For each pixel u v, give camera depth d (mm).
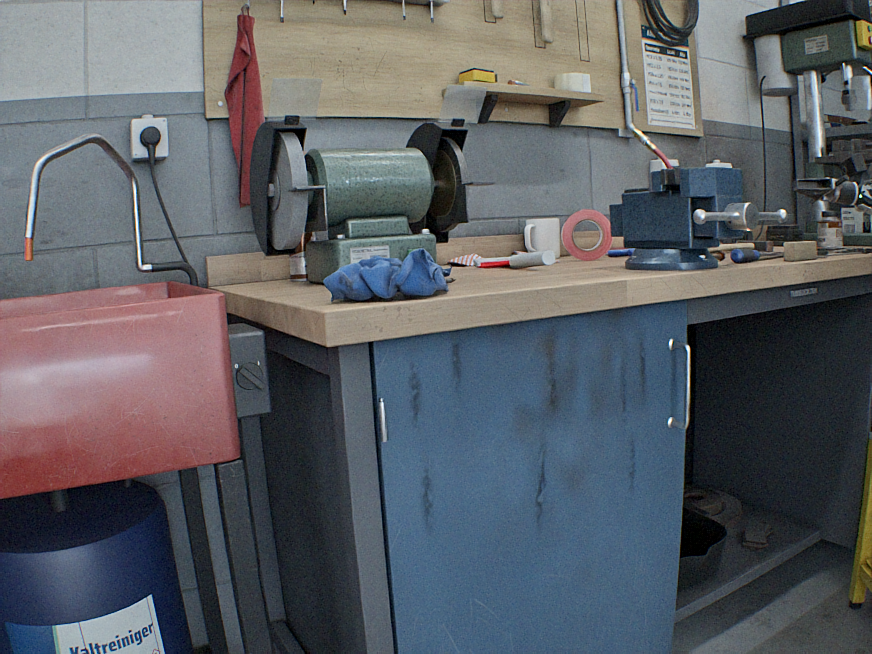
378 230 1179
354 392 834
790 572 1764
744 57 2127
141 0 1248
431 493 895
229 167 1382
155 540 1021
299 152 1062
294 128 1074
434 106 1573
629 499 1076
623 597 1099
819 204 1986
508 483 954
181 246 1353
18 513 1014
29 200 965
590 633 1072
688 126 1985
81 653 903
